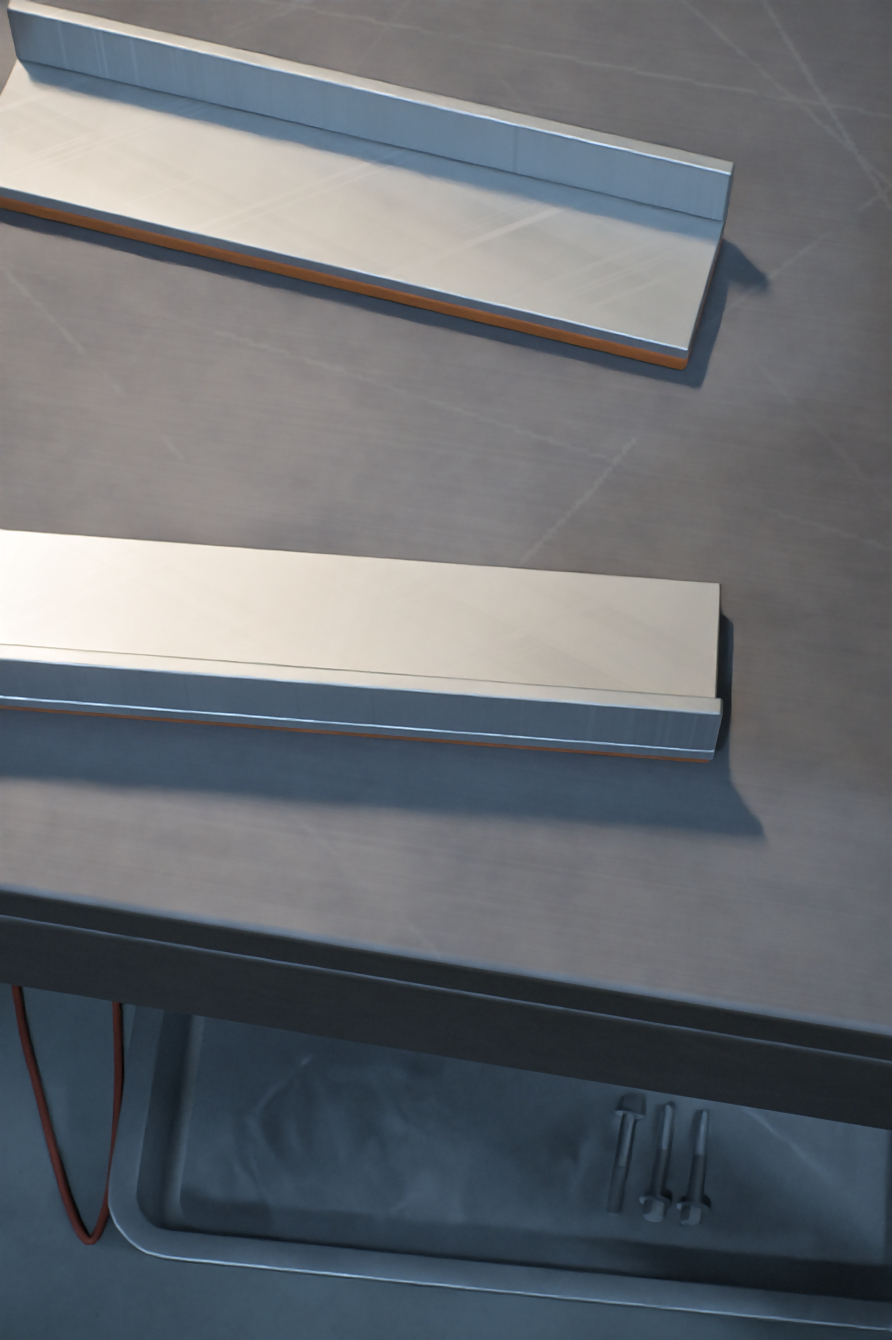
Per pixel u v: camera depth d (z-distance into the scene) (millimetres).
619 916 397
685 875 400
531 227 444
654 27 472
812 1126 1077
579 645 409
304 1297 1048
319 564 415
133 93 456
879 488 430
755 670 415
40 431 434
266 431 434
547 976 393
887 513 428
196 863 400
